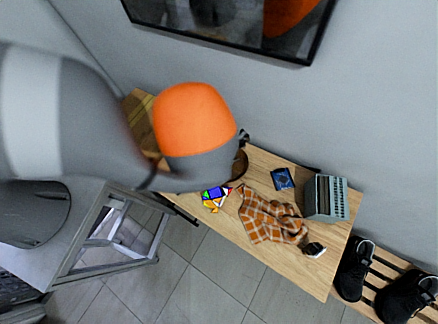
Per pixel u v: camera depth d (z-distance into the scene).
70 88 0.162
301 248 0.518
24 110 0.145
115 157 0.193
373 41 0.258
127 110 0.653
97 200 0.656
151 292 1.235
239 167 0.641
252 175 0.627
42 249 0.604
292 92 0.405
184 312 1.160
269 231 0.541
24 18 0.620
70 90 0.161
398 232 0.658
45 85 0.153
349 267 0.762
